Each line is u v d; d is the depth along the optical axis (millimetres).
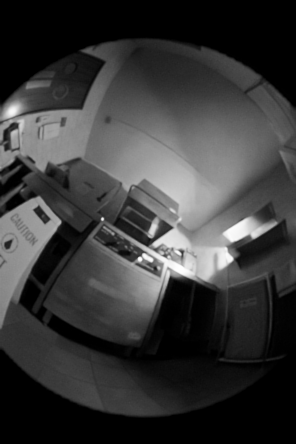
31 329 152
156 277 781
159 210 1223
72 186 1581
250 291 535
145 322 552
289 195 576
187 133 1244
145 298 650
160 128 1312
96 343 437
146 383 139
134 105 1076
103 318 460
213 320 837
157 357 439
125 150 1759
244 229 1138
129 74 559
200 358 448
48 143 931
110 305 525
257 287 495
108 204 1798
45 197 630
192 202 2098
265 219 893
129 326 496
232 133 936
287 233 545
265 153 820
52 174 1375
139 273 734
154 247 1829
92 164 2124
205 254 1801
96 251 659
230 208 1776
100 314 466
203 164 1513
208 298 1179
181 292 1500
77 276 519
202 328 899
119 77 610
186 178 1805
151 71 487
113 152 1841
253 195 1300
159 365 344
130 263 741
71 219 689
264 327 228
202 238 2146
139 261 783
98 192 1815
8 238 192
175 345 912
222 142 1121
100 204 1713
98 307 485
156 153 1656
